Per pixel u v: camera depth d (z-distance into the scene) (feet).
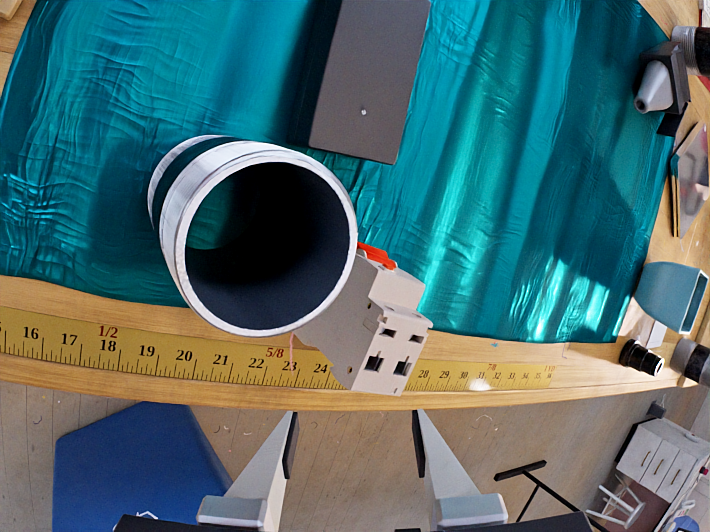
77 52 0.649
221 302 0.627
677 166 1.709
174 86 0.763
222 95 0.814
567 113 1.300
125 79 0.712
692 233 2.148
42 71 0.626
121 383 0.874
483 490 7.555
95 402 3.759
